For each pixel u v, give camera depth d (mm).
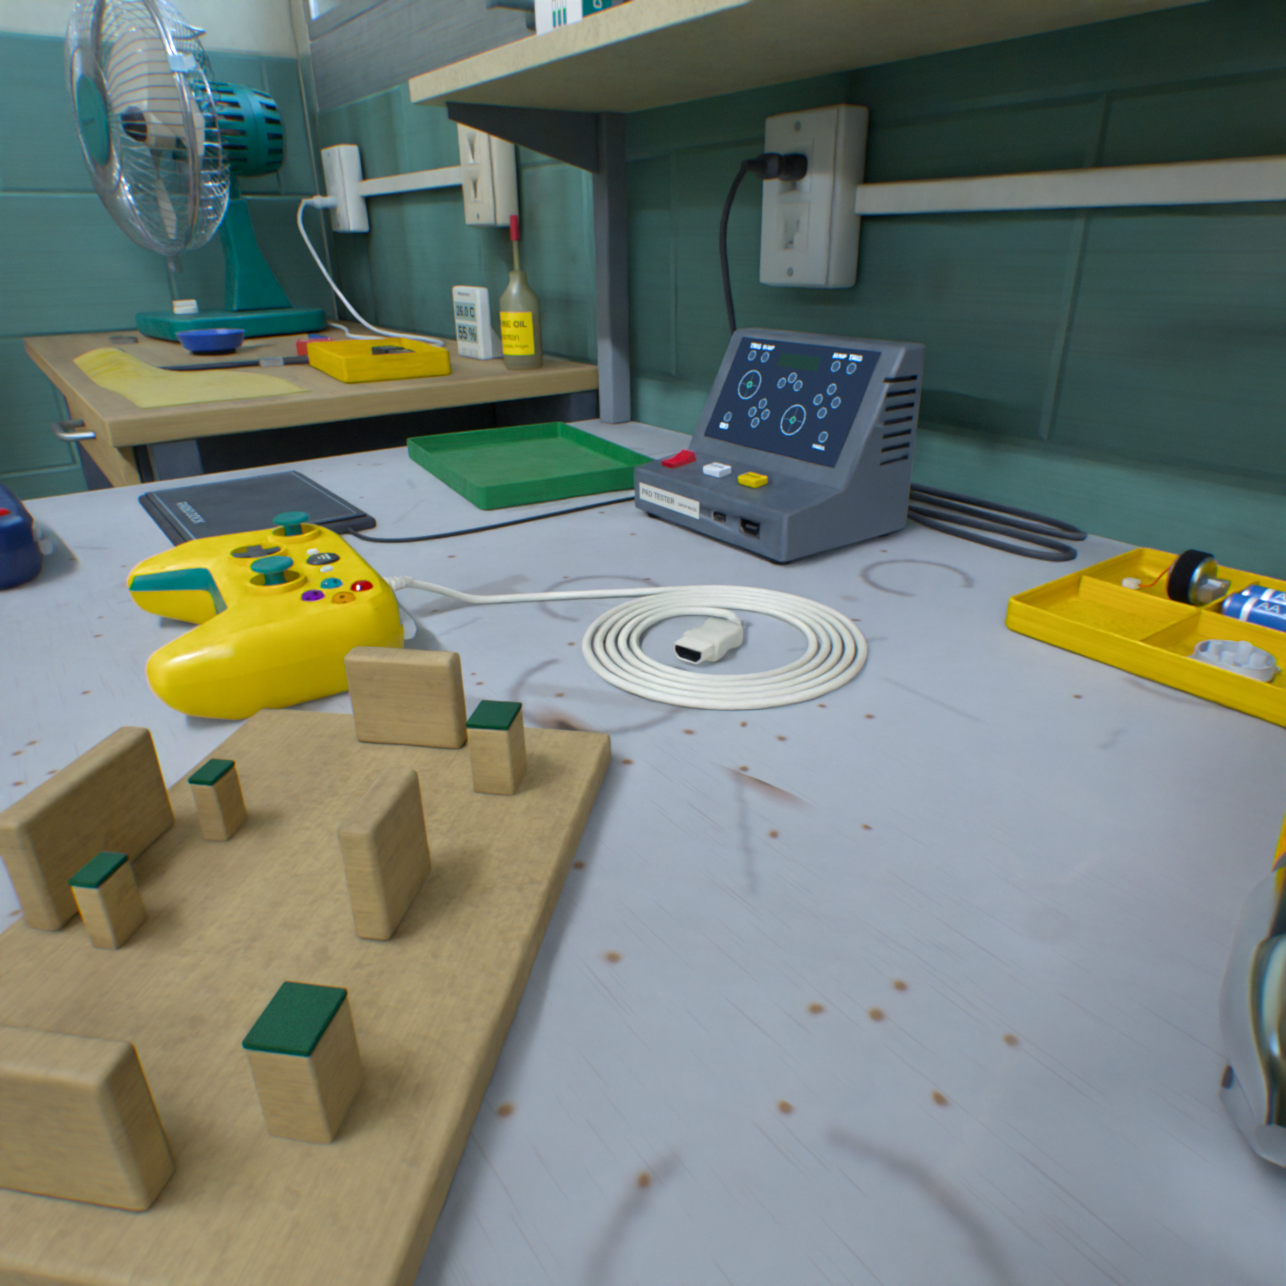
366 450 1053
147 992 216
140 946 230
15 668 412
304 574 400
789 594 472
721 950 243
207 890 250
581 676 397
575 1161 188
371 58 1251
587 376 964
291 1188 171
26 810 225
